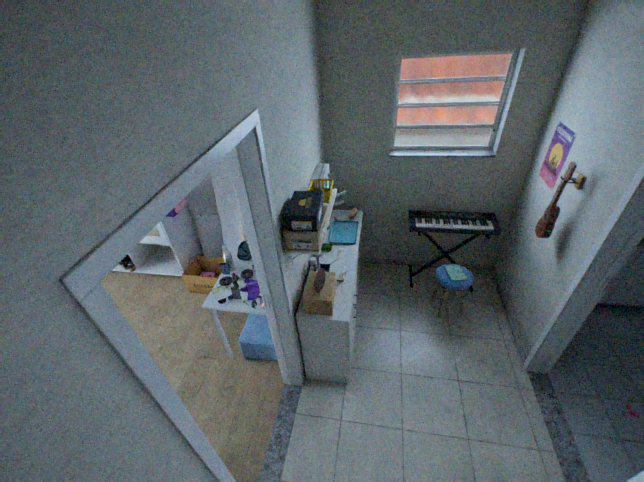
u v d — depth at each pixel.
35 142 0.509
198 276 3.410
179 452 0.955
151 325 3.279
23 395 0.513
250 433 2.393
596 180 1.914
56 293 0.557
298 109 2.036
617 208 1.717
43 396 0.545
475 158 2.838
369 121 2.799
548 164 2.475
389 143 2.887
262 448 2.307
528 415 2.358
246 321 2.951
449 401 2.476
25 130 0.493
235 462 2.249
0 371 0.479
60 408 0.576
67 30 0.548
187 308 3.429
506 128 2.645
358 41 2.447
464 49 2.364
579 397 2.433
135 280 3.845
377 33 2.395
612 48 1.845
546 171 2.499
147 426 0.808
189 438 0.984
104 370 0.667
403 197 3.195
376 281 3.552
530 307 2.626
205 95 0.979
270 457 2.258
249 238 1.742
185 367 2.869
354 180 3.173
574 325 2.213
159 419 0.853
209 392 2.668
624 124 1.718
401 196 3.192
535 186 2.665
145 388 0.784
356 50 2.486
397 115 2.837
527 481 2.050
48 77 0.522
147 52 0.733
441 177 3.000
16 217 0.488
